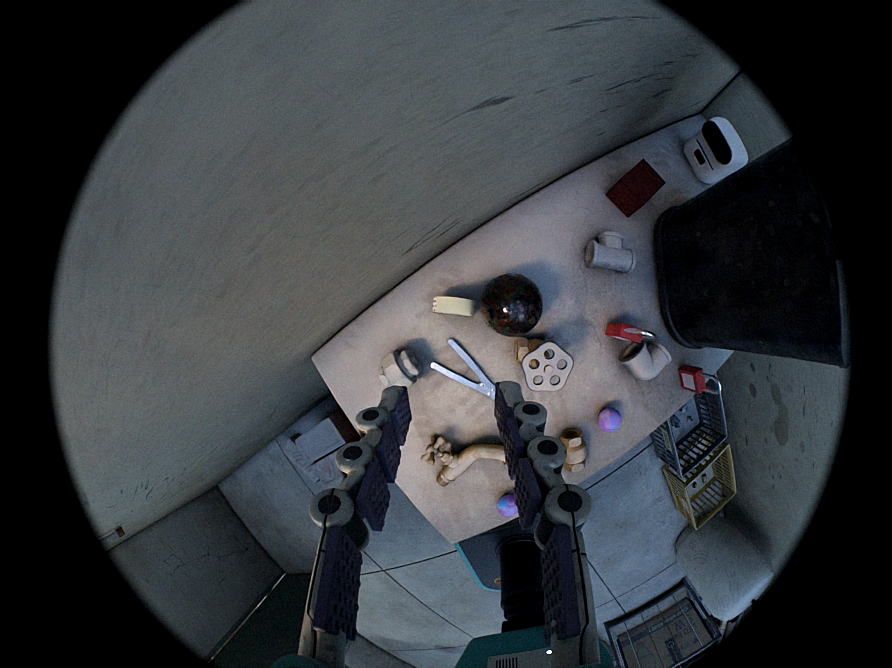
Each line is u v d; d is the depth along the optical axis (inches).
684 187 11.34
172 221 2.68
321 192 5.11
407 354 13.20
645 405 13.01
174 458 11.60
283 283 7.32
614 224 12.52
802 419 11.03
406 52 2.72
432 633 46.04
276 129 2.88
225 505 50.21
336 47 2.05
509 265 13.60
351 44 2.12
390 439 4.00
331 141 3.93
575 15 2.37
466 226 12.86
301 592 40.05
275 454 45.96
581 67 4.35
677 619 27.60
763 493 18.73
